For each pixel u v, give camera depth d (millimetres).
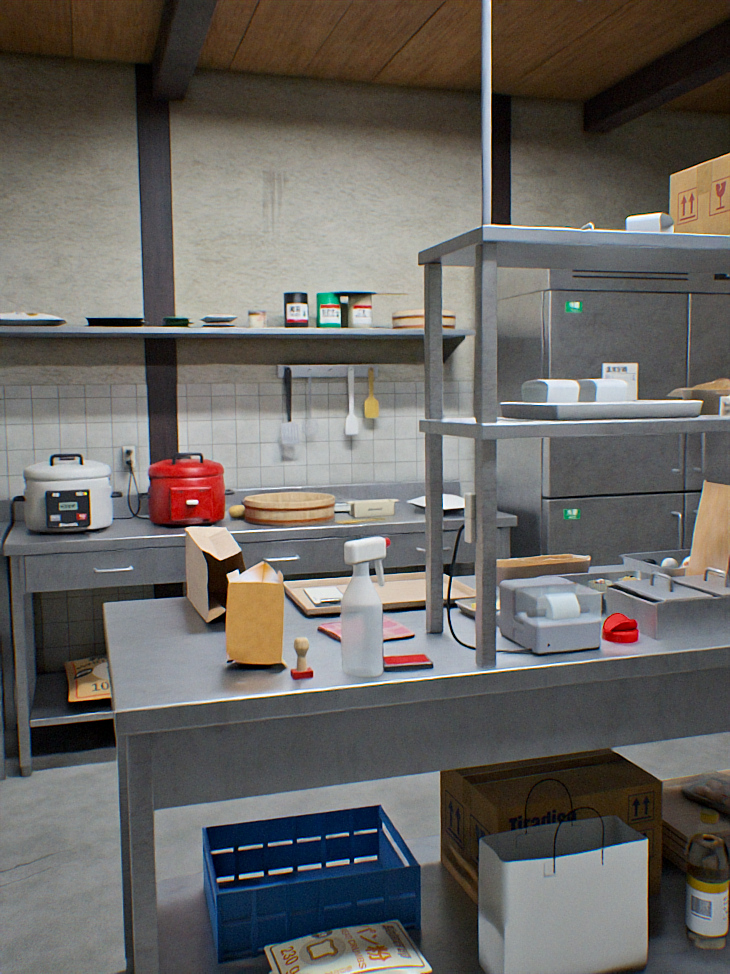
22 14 3182
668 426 1612
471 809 2039
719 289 3686
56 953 2213
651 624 1740
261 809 2962
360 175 3969
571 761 2154
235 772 1476
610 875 1755
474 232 1512
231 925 1838
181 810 2962
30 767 3243
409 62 3689
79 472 3305
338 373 3990
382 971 1657
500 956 1727
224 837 2123
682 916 1980
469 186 4113
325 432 4019
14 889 2501
